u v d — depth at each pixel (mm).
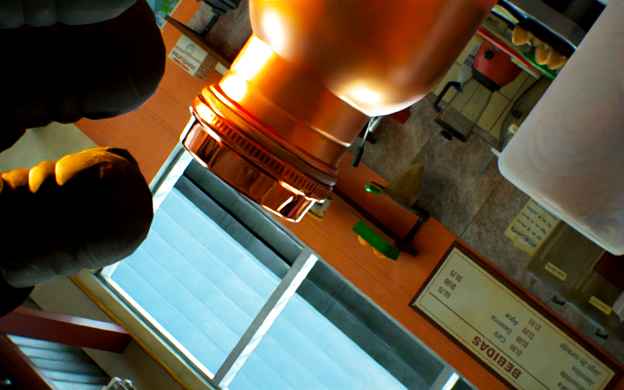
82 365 6773
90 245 162
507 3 3565
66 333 6500
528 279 6044
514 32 3555
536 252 6052
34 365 6125
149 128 7039
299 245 8662
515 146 991
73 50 154
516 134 1003
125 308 6893
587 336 5885
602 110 958
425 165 6355
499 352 6012
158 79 159
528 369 5943
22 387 6139
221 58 6682
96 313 6960
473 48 6242
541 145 973
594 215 961
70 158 166
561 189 961
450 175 6293
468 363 6086
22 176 164
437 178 6317
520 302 6016
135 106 159
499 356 6009
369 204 6437
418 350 8194
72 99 156
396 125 6456
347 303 8447
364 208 6444
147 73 157
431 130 6376
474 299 6107
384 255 6169
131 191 163
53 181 163
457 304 6136
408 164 6392
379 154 6464
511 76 5998
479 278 6116
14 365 6185
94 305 6974
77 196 161
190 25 7055
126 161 166
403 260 6310
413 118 6426
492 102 6256
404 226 6341
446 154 6321
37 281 165
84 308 6996
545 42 3510
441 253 6239
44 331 6392
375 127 6139
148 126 7044
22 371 6160
